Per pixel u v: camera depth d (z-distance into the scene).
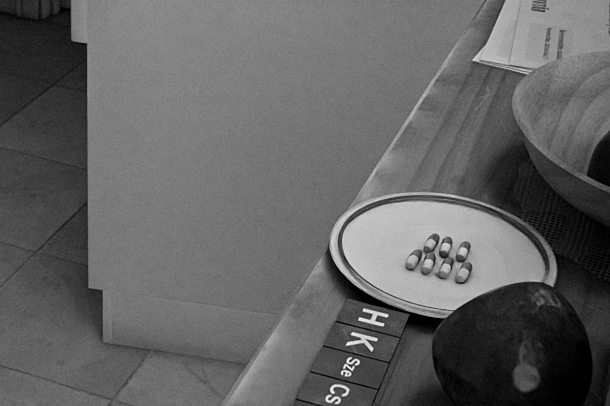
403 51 1.858
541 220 0.946
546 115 0.995
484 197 0.971
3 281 2.343
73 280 2.366
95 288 2.153
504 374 0.681
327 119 1.931
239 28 1.872
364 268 0.856
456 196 0.941
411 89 1.888
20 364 2.140
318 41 1.867
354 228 0.896
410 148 1.030
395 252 0.882
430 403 0.752
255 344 2.171
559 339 0.687
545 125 0.989
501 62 1.187
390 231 0.904
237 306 2.134
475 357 0.688
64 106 2.969
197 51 1.900
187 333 2.177
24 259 2.411
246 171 1.996
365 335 0.768
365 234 0.894
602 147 0.927
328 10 1.839
